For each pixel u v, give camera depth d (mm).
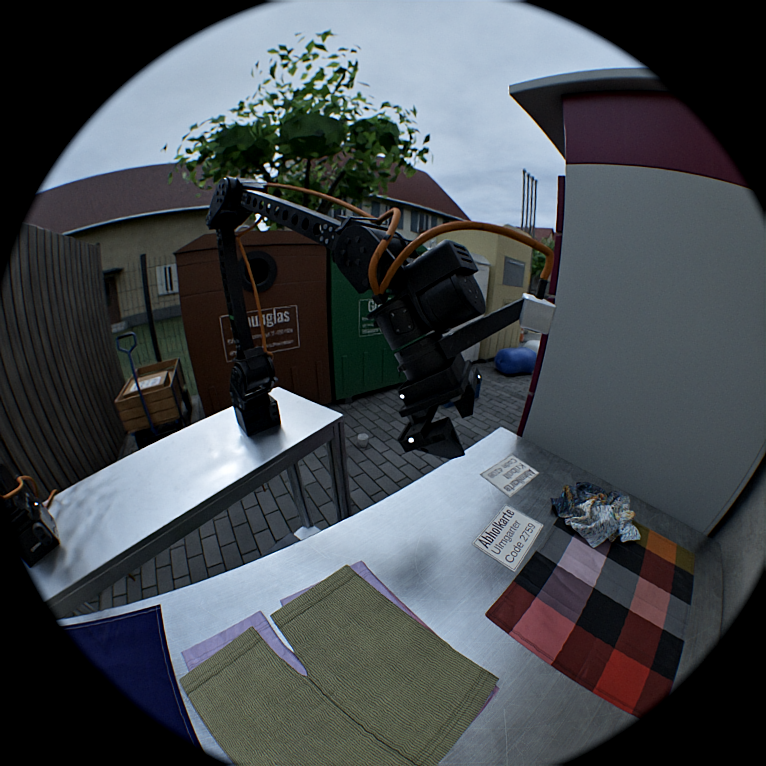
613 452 457
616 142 257
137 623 142
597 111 246
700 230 210
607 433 464
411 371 272
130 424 1353
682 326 296
